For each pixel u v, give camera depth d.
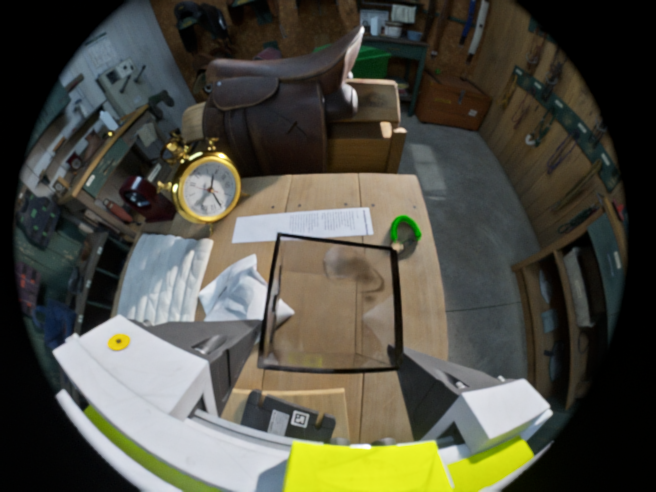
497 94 1.217
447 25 1.056
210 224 0.349
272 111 0.404
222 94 0.395
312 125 0.428
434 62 1.507
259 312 0.253
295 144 0.474
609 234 0.243
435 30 1.157
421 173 1.435
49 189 0.525
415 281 0.290
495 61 1.039
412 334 0.254
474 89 1.332
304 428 0.184
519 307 0.866
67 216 0.730
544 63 0.487
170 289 0.308
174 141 0.239
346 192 0.385
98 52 0.476
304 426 0.186
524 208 1.195
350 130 0.529
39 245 0.459
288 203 0.385
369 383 0.229
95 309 0.948
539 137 0.840
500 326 0.844
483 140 1.639
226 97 0.397
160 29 1.008
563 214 0.762
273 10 0.996
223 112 0.414
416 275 0.295
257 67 0.389
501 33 0.742
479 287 0.978
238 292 0.253
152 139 1.093
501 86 1.117
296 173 0.564
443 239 1.154
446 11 0.881
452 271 1.050
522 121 1.014
